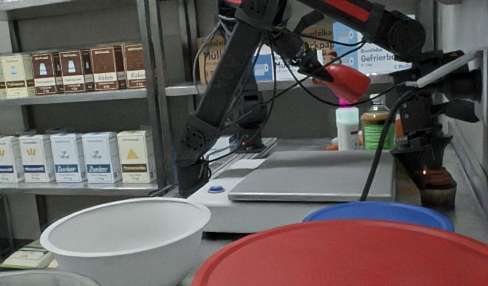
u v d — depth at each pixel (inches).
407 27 32.00
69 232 25.71
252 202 29.53
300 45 42.51
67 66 92.93
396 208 19.17
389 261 11.02
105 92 87.72
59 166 98.27
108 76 90.66
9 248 123.17
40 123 115.82
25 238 123.97
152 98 84.82
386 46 32.68
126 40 104.53
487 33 32.07
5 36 114.41
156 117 85.30
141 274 21.34
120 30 104.54
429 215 18.11
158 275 21.76
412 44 32.03
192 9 96.65
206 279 10.89
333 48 83.09
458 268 10.41
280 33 42.39
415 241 11.97
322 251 11.88
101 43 106.60
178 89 83.02
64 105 112.69
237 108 50.44
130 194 90.02
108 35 105.69
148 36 83.18
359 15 32.73
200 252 28.81
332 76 42.44
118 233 27.64
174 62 101.91
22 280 19.34
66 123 113.44
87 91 92.89
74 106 111.87
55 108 113.65
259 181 31.68
